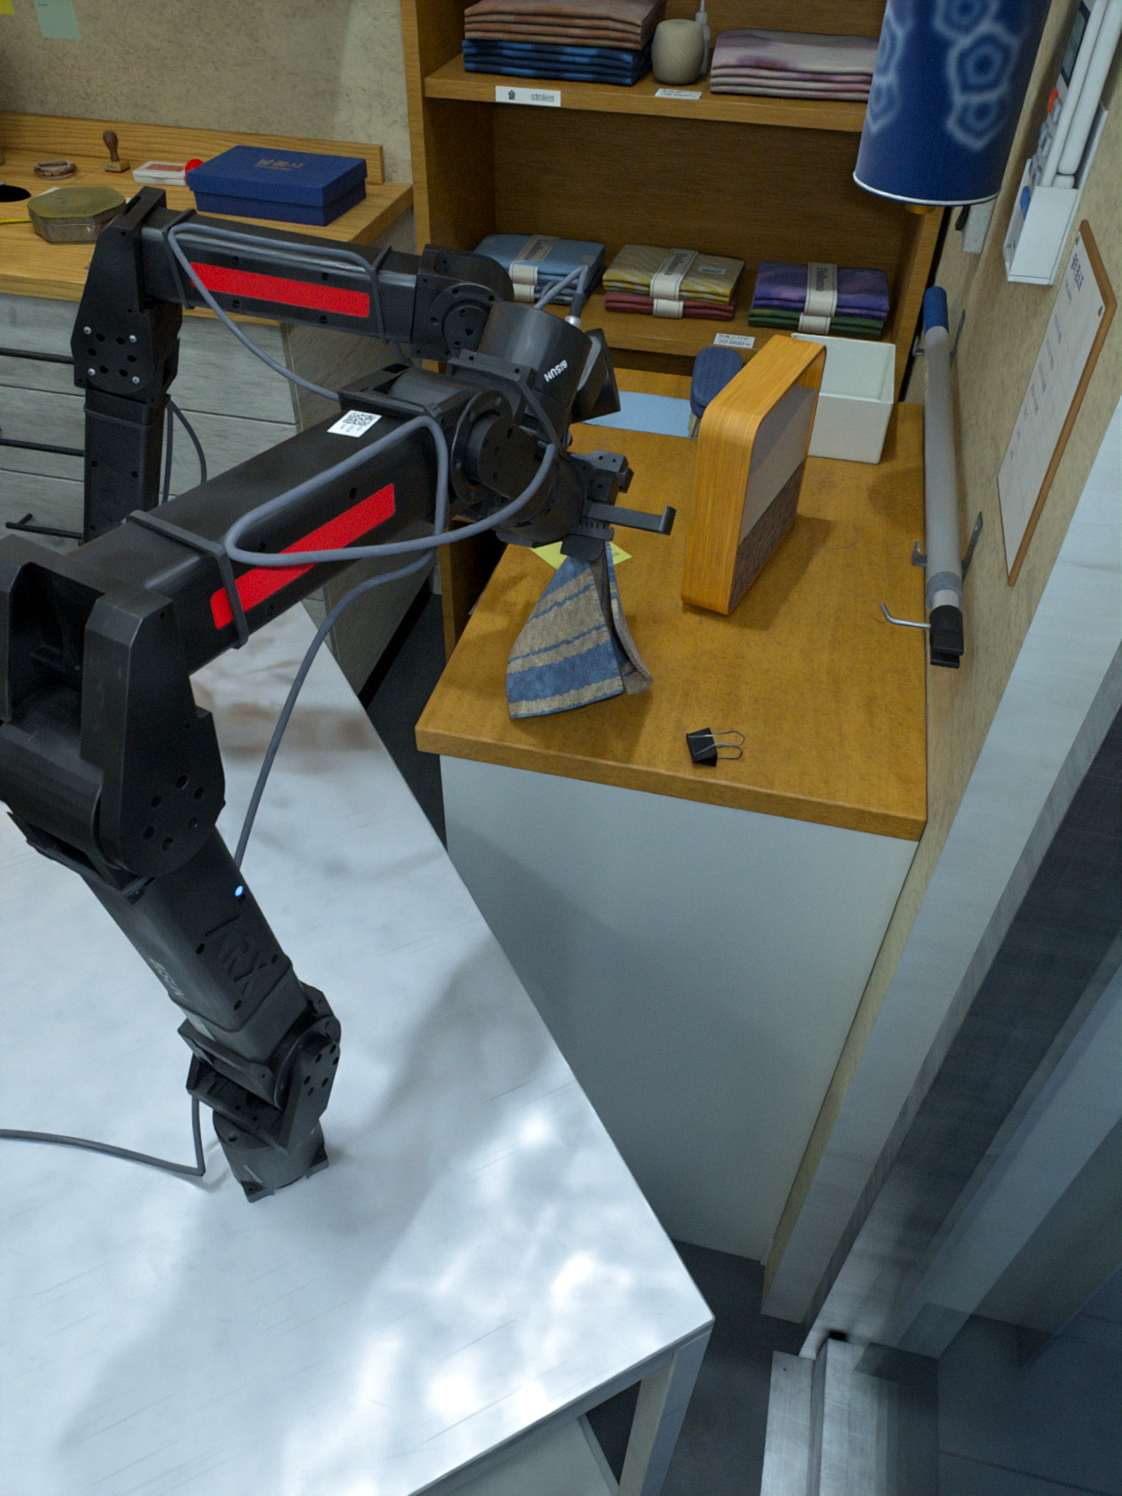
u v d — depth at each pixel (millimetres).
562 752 883
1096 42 647
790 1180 1264
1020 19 813
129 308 737
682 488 1196
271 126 1906
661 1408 720
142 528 435
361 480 489
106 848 416
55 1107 727
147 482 851
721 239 1835
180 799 432
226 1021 558
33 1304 637
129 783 403
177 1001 580
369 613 2091
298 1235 669
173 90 1905
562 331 603
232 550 419
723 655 980
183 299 747
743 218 1805
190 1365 615
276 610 468
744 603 1039
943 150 871
